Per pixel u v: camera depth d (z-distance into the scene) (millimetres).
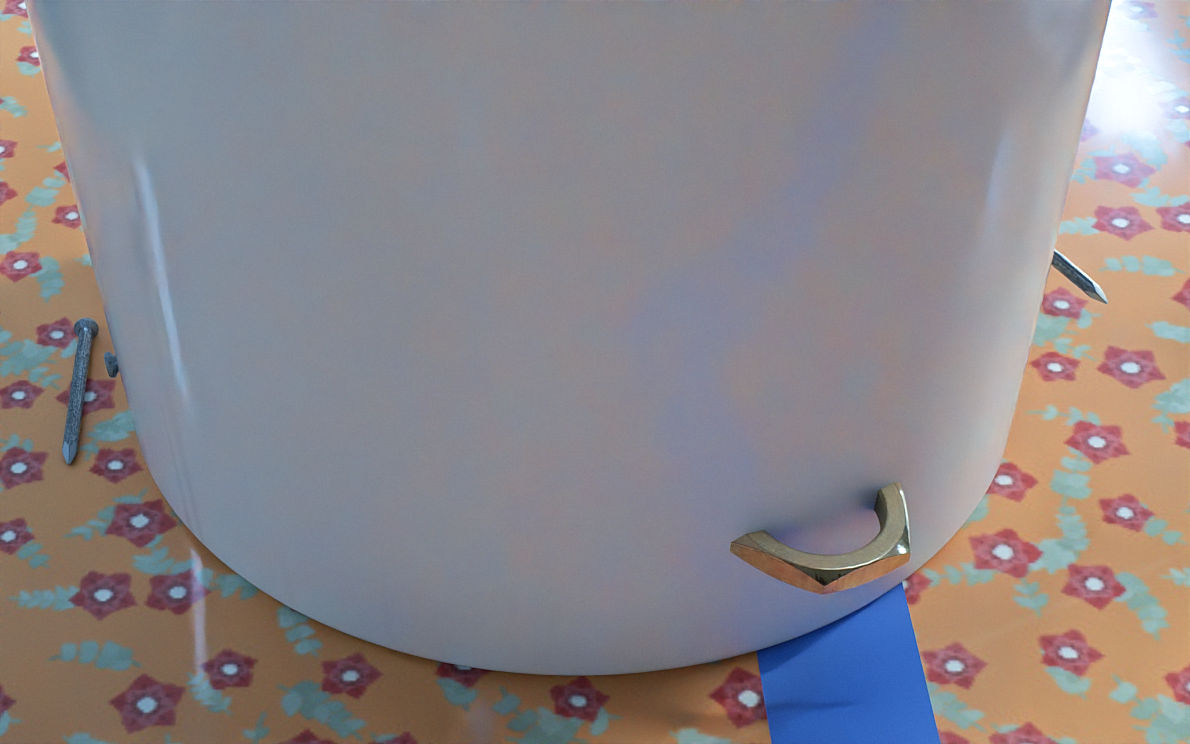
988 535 513
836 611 493
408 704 492
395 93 405
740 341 433
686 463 451
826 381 446
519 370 438
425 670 500
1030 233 464
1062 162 464
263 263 449
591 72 393
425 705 492
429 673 499
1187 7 678
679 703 484
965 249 444
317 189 428
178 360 494
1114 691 472
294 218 436
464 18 391
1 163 680
